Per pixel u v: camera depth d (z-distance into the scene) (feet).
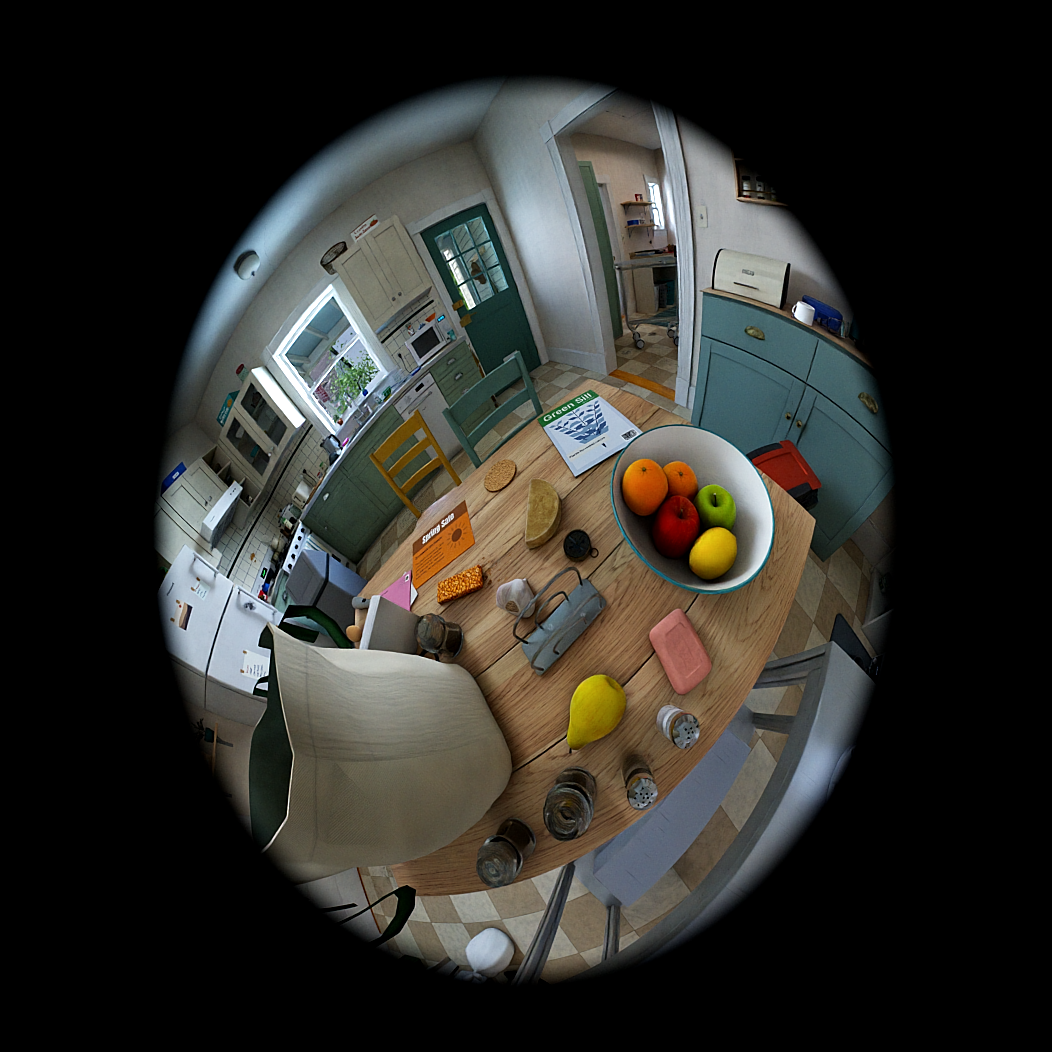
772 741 1.153
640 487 0.896
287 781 0.377
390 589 1.731
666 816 1.099
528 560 1.337
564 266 4.739
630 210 5.433
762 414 1.996
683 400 4.451
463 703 0.753
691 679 0.639
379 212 2.698
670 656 0.722
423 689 0.630
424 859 0.565
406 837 0.226
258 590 3.380
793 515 0.691
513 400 2.589
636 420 1.556
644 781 0.431
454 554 1.613
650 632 0.829
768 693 1.500
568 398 2.077
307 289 2.809
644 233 6.448
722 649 0.677
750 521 0.712
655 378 5.573
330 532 5.902
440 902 1.251
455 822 0.352
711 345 2.227
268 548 4.367
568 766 0.720
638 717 0.720
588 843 0.499
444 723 0.569
